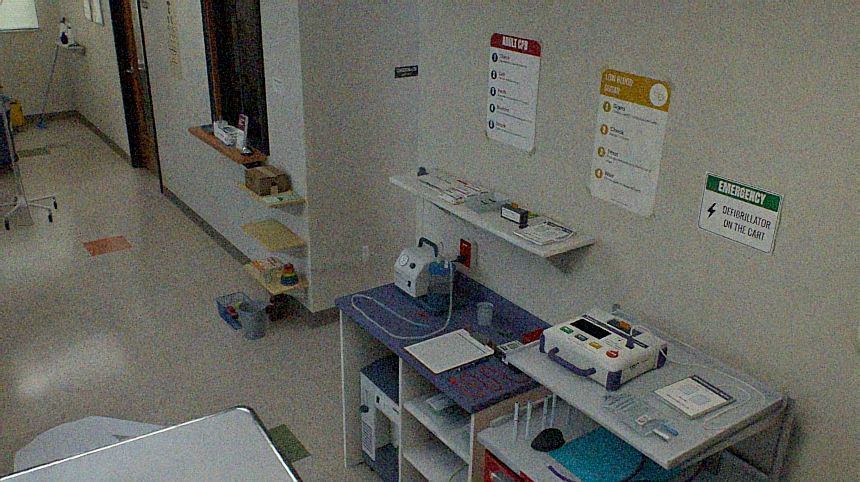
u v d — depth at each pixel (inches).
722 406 80.49
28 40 359.26
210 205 240.05
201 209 248.54
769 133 81.04
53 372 171.65
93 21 313.52
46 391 164.82
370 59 177.18
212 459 84.93
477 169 123.77
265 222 195.99
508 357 88.91
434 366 110.80
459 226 131.34
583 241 104.19
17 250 232.57
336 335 189.64
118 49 291.37
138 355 179.04
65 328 189.84
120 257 229.54
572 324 90.01
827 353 81.00
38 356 177.66
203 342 185.13
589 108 101.12
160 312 198.53
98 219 257.42
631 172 97.54
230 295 208.26
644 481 86.52
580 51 100.28
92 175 300.07
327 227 185.75
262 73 184.30
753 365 88.84
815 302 80.88
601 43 97.10
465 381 107.35
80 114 375.23
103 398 162.92
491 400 104.10
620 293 103.70
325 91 173.20
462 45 120.11
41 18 359.35
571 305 112.29
